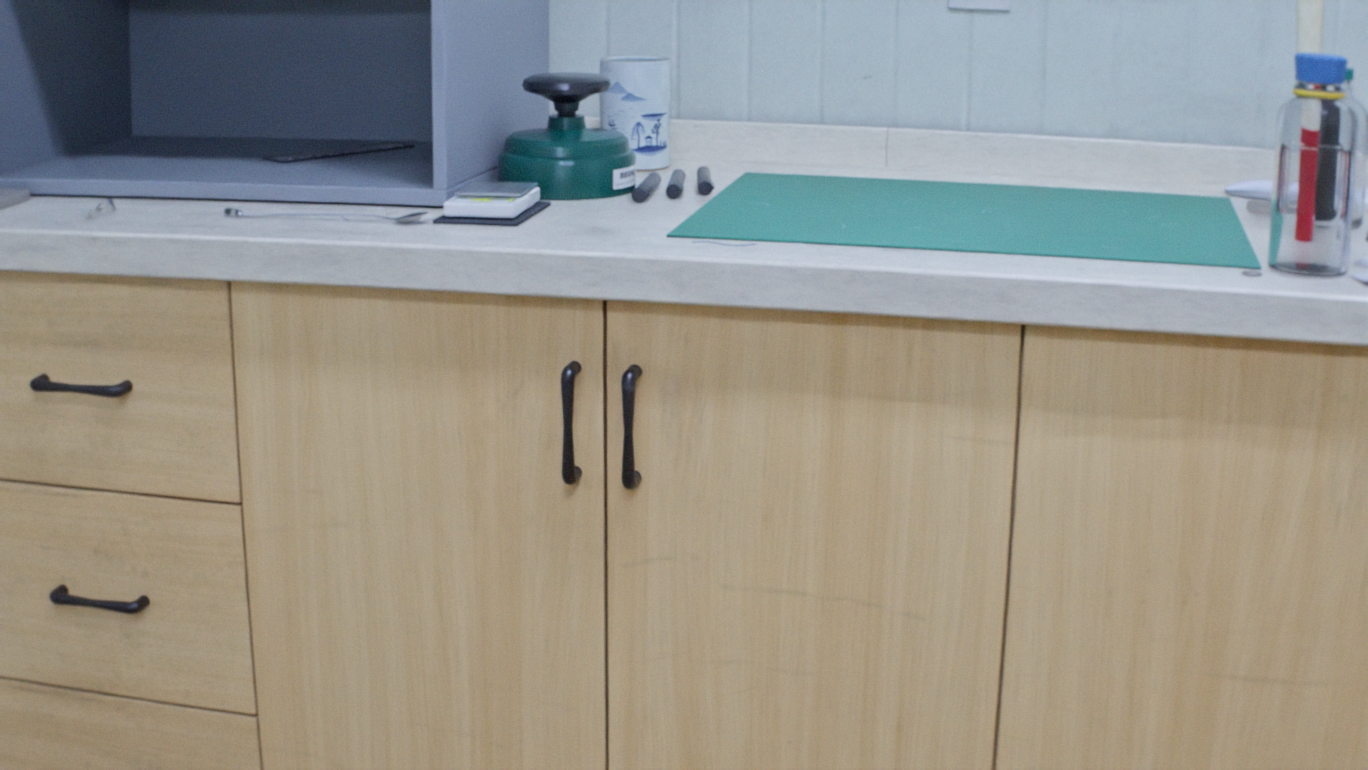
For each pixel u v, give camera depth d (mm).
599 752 2002
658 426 1894
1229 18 2287
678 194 2146
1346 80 2002
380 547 2000
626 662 1967
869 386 1833
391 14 2440
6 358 2054
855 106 2428
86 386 2004
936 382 1817
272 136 2522
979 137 2384
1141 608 1825
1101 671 1851
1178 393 1764
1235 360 1744
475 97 2145
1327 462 1746
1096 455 1798
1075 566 1830
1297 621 1791
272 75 2500
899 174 2358
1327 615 1782
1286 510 1767
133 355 2013
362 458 1979
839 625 1902
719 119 2473
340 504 1998
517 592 1976
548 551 1956
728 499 1896
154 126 2559
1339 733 1808
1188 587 1809
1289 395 1739
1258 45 2287
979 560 1851
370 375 1953
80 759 2171
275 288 1953
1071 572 1833
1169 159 2334
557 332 1893
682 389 1878
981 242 1891
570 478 1895
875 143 2417
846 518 1872
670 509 1913
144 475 2048
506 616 1986
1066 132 2373
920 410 1828
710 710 1959
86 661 2131
